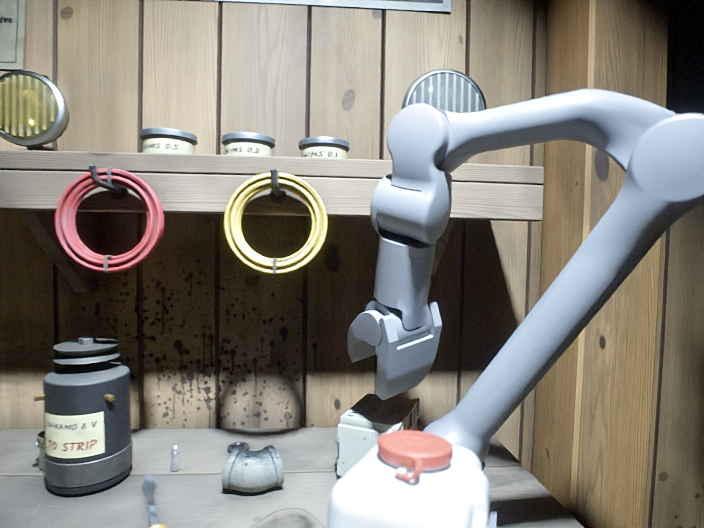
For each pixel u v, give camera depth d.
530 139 0.390
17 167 0.522
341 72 0.773
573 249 0.710
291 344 0.788
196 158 0.540
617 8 0.665
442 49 0.785
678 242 0.843
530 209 0.580
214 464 0.631
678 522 0.874
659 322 0.848
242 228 0.771
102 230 0.749
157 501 0.533
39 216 0.586
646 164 0.317
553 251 0.771
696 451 0.869
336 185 0.557
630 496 0.707
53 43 0.728
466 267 0.808
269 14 0.756
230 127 0.760
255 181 0.524
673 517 0.872
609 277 0.349
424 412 0.815
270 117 0.765
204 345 0.775
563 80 0.740
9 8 0.716
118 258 0.511
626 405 0.698
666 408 0.858
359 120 0.780
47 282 0.745
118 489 0.556
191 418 0.779
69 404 0.525
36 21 0.723
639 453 0.705
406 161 0.433
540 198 0.581
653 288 0.693
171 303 0.766
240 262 0.773
